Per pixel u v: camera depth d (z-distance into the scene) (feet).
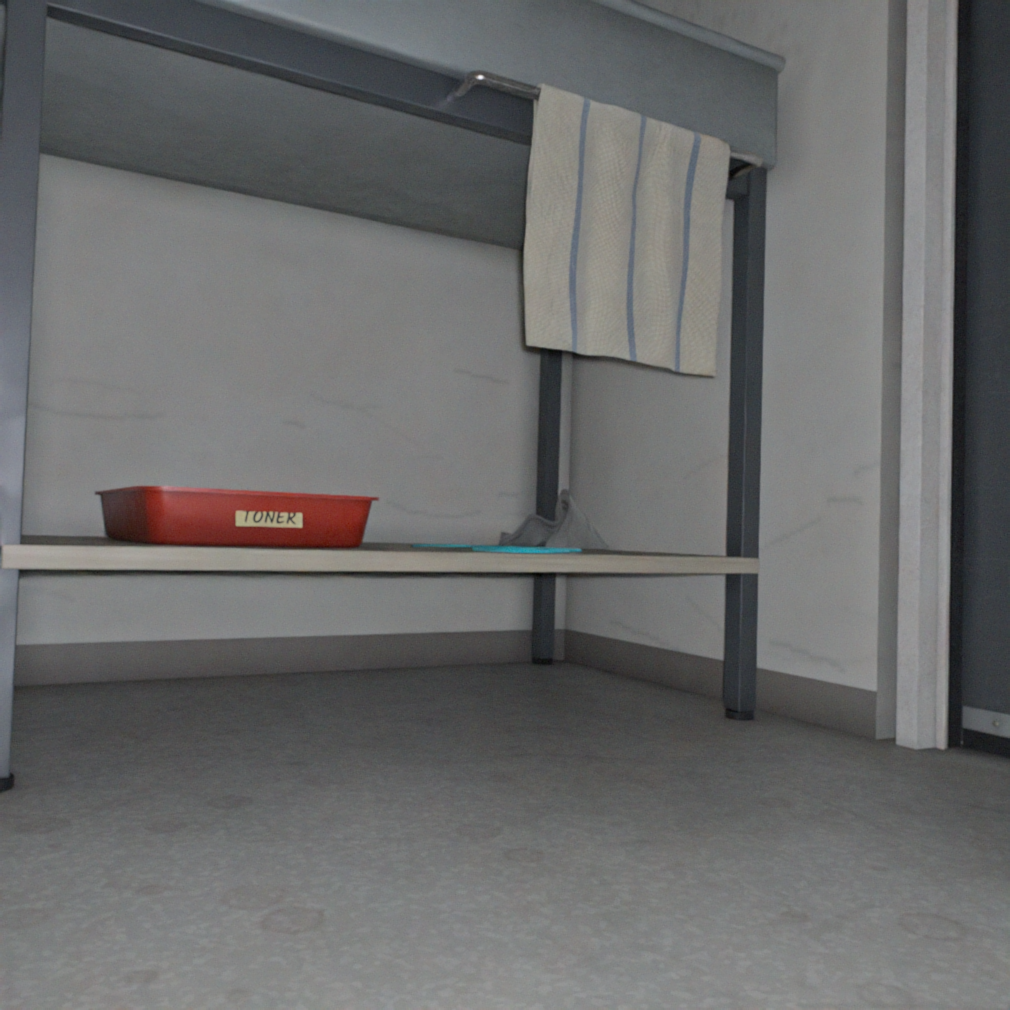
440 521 5.476
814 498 4.100
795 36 4.325
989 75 3.667
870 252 3.887
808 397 4.157
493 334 5.670
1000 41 3.631
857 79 3.988
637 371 5.316
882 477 3.801
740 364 4.151
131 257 4.663
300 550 3.115
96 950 1.712
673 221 3.630
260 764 3.077
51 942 1.739
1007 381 3.545
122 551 2.843
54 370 4.484
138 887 2.012
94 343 4.573
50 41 3.282
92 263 4.574
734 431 4.167
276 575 4.996
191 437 4.791
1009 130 3.582
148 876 2.076
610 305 3.486
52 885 2.009
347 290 5.217
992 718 3.524
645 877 2.161
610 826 2.533
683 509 4.898
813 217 4.177
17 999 1.529
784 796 2.882
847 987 1.656
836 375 4.020
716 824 2.578
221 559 2.987
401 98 3.341
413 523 5.391
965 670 3.647
